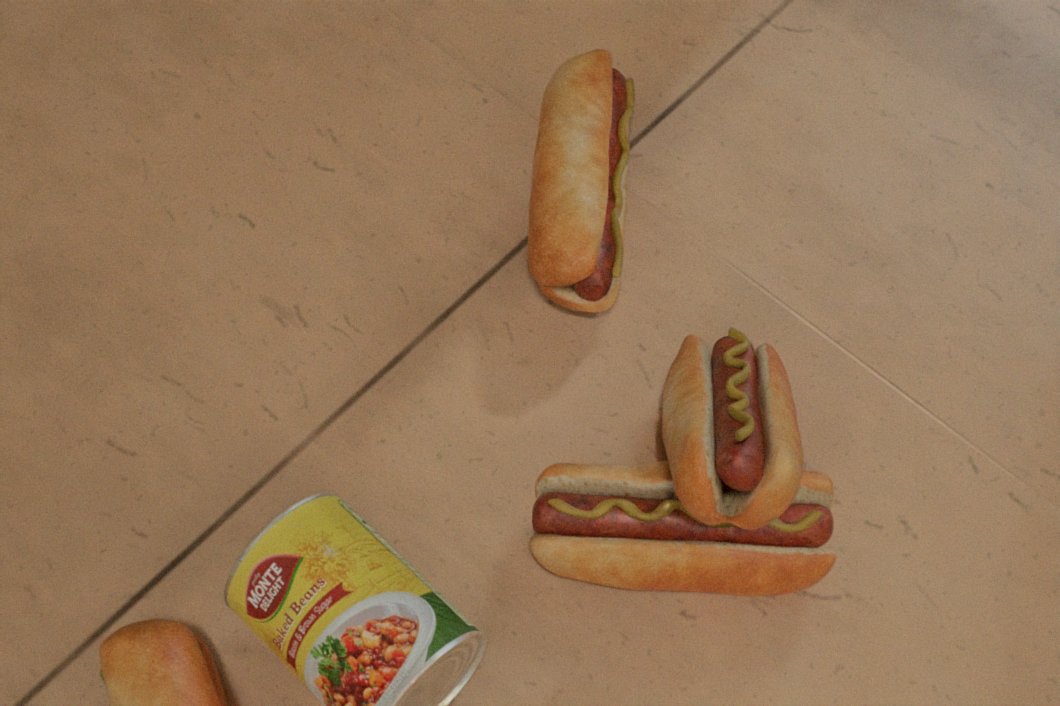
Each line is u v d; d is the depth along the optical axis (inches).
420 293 31.00
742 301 30.61
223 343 30.59
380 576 25.06
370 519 28.56
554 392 29.75
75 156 33.08
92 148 33.17
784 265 31.00
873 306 30.44
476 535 28.31
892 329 30.16
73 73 34.26
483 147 32.78
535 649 27.18
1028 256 30.89
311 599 24.73
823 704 26.49
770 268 30.98
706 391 26.23
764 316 30.42
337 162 32.73
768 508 24.23
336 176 32.54
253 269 31.44
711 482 24.16
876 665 26.80
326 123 33.26
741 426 24.83
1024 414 29.12
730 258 31.13
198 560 28.27
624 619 27.40
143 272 31.51
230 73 34.08
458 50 34.15
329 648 24.47
